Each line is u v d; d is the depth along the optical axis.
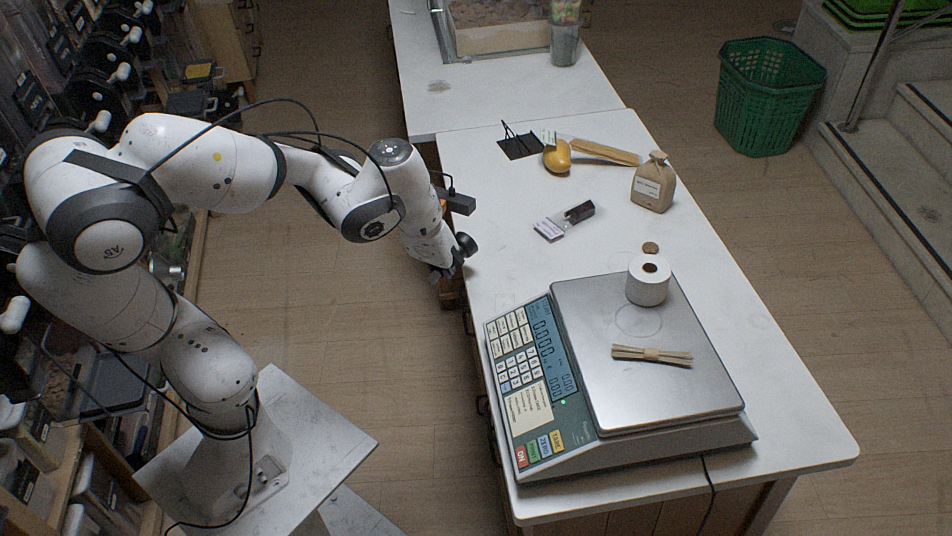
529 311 1.151
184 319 0.969
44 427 1.338
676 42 3.970
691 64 3.751
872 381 2.095
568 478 1.010
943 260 2.233
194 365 0.915
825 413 1.074
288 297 2.501
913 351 2.175
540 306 1.145
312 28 4.383
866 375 2.113
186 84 2.535
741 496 1.199
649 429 0.931
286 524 1.132
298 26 4.418
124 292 0.806
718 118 3.175
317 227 2.809
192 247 2.485
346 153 1.064
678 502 1.170
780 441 1.040
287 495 1.172
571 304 1.100
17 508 1.152
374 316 2.407
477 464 1.943
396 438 2.022
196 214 2.638
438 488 1.892
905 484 1.836
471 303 1.296
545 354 1.075
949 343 2.189
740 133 2.993
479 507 1.844
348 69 3.907
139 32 1.799
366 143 3.288
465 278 1.350
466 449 1.982
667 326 1.054
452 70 2.043
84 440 1.500
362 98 3.635
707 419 0.939
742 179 2.920
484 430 2.028
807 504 1.806
